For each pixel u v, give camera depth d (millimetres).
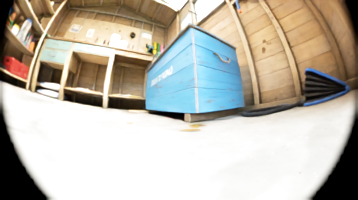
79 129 152
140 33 2179
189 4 1795
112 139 157
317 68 275
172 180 66
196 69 486
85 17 1540
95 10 1710
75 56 1155
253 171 57
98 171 54
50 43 750
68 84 1221
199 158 111
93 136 143
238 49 864
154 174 74
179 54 611
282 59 512
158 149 144
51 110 202
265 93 605
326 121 51
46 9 556
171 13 2246
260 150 94
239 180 52
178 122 468
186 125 382
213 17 1194
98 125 238
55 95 760
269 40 607
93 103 1388
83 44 1081
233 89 603
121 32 1950
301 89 371
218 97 513
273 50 577
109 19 1915
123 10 2149
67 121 171
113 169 67
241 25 819
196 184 58
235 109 649
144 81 1918
